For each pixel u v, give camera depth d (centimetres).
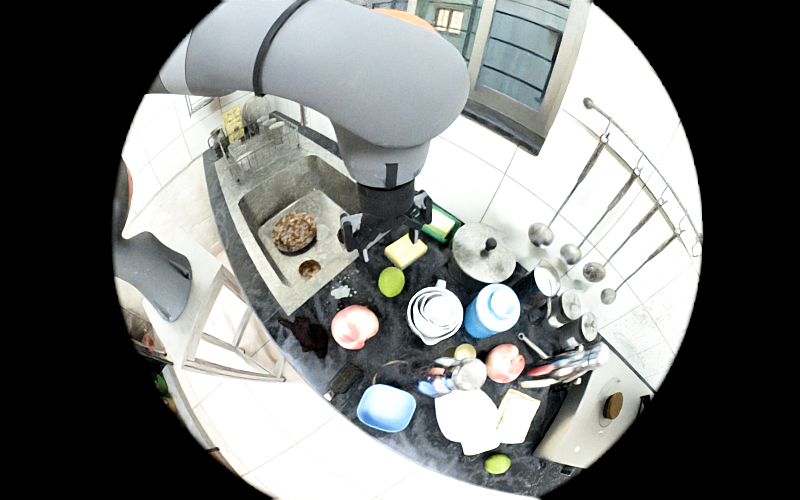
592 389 25.5
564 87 30.3
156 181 51.9
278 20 5.2
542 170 39.6
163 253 26.7
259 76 8.0
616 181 26.4
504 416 31.4
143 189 43.0
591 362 19.5
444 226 60.0
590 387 26.0
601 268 31.8
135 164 30.9
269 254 69.0
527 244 53.4
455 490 48.9
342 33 7.3
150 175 45.5
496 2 24.9
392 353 41.3
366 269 52.7
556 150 34.4
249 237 52.2
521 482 16.1
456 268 49.7
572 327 40.9
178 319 28.3
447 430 23.2
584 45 14.7
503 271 46.4
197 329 31.4
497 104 46.3
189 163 73.1
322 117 81.4
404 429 30.3
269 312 41.6
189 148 67.3
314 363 37.0
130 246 13.6
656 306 23.2
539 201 44.3
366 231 33.3
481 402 25.3
